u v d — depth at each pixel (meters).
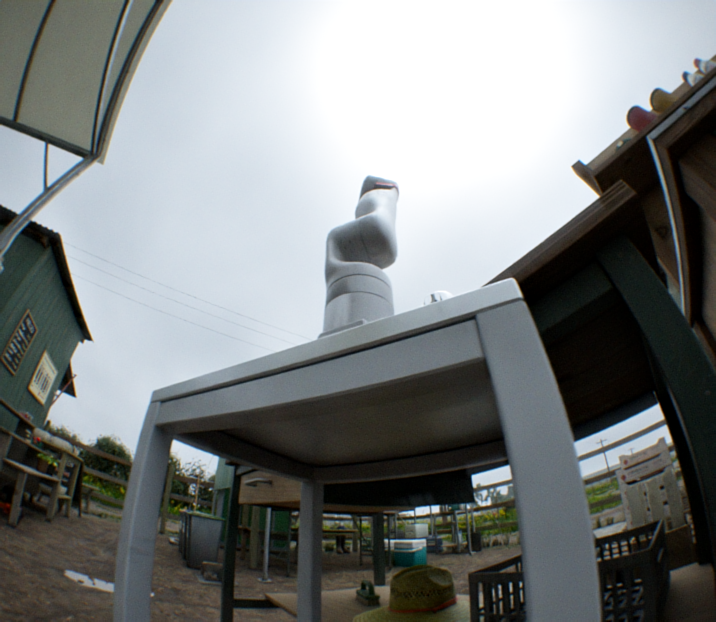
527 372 0.114
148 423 0.228
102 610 0.527
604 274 0.232
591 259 0.252
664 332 0.165
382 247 0.429
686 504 1.166
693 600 0.163
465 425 0.282
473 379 0.145
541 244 0.272
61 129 1.038
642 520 0.648
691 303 0.369
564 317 0.259
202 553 1.898
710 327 0.357
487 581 0.460
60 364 2.599
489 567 0.538
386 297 0.371
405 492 0.717
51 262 1.841
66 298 2.386
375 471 0.385
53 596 0.411
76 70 0.848
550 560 0.070
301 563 0.340
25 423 1.581
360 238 0.432
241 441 0.319
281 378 0.181
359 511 1.104
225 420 0.195
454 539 4.210
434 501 0.754
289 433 0.293
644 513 0.750
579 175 0.810
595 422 0.693
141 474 0.195
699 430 0.118
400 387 0.149
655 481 0.708
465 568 2.356
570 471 0.085
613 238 0.229
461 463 0.340
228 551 0.817
